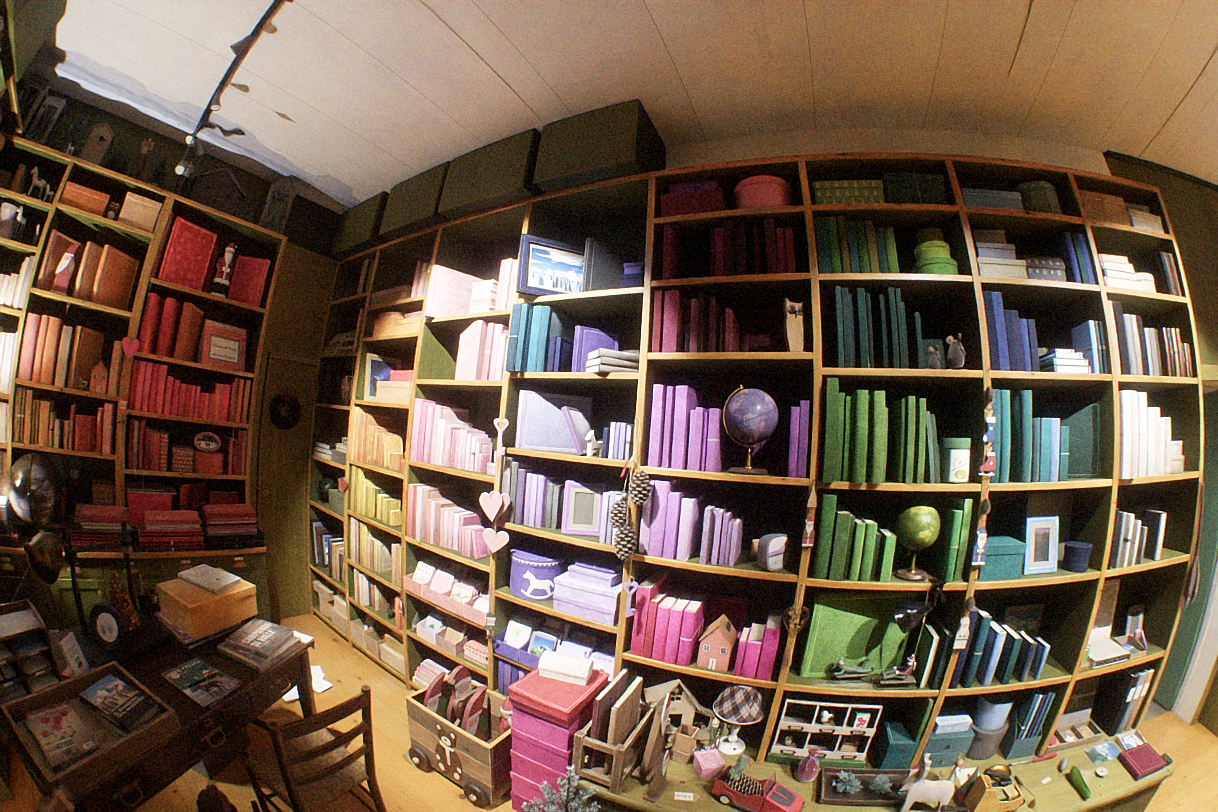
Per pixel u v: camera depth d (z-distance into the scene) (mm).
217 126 1565
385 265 2724
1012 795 445
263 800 693
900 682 1020
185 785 596
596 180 1867
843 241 1367
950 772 695
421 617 2192
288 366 2636
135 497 1363
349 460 2483
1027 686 735
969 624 947
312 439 2788
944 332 1364
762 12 1119
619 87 1673
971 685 878
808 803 874
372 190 2608
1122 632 642
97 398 1286
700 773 1113
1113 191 774
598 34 1354
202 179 1666
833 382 1284
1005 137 1236
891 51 1099
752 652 1299
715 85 1581
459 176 2188
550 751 1197
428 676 2004
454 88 1676
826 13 1036
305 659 1207
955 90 1142
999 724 779
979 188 1130
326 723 781
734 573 1377
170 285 1574
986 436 1021
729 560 1421
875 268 1305
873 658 1180
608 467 1991
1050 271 975
